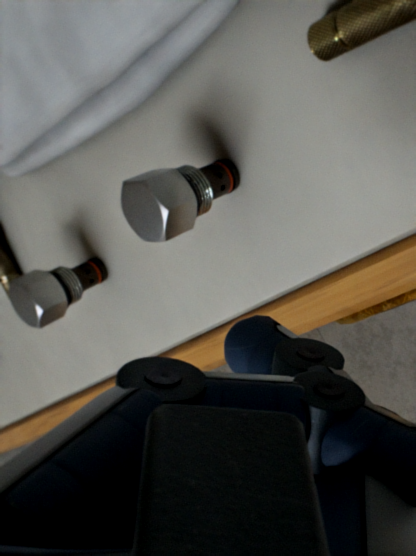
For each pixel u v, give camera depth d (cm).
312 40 22.4
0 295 45.5
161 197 25.2
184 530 5.2
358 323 157.9
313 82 24.5
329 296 28.6
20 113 30.0
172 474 5.7
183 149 29.7
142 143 31.0
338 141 25.1
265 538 5.3
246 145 27.6
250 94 26.4
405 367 155.8
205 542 5.2
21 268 42.3
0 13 27.7
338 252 27.4
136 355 39.3
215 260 31.8
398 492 12.1
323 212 26.9
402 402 161.3
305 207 27.4
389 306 42.7
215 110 27.7
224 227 30.5
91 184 34.5
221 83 26.9
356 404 12.8
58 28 26.1
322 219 27.1
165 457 5.9
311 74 24.4
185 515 5.4
